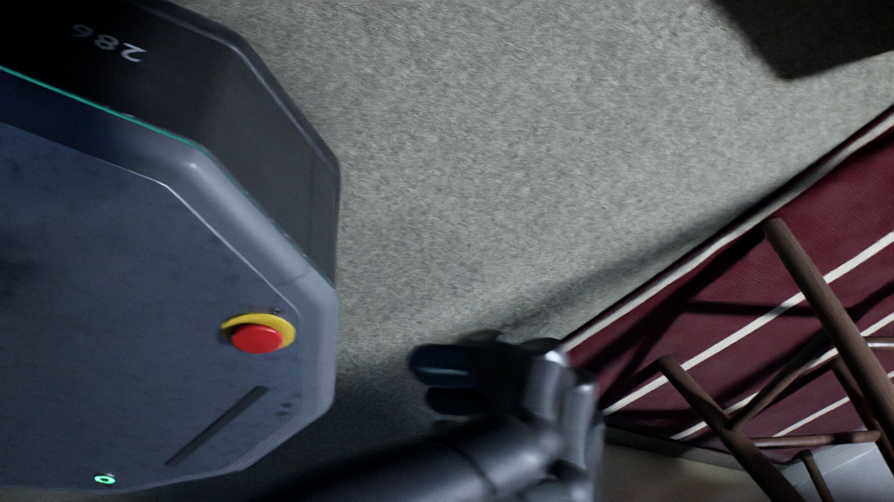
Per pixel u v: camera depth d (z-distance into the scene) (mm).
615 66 627
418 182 714
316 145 566
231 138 424
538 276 841
